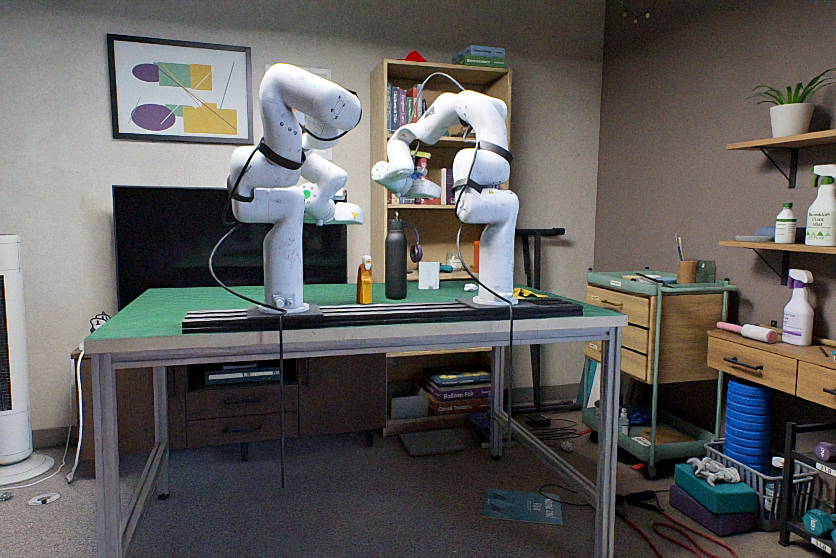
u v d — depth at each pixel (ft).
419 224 9.988
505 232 5.288
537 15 10.267
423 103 9.103
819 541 6.031
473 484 7.677
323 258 8.978
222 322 4.628
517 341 5.326
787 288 7.210
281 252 4.783
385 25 9.558
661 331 7.564
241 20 8.954
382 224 8.920
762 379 6.691
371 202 9.646
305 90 4.166
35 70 8.297
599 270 10.925
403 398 9.293
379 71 8.869
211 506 7.085
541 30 10.317
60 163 8.494
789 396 7.227
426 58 9.802
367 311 5.134
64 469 8.092
